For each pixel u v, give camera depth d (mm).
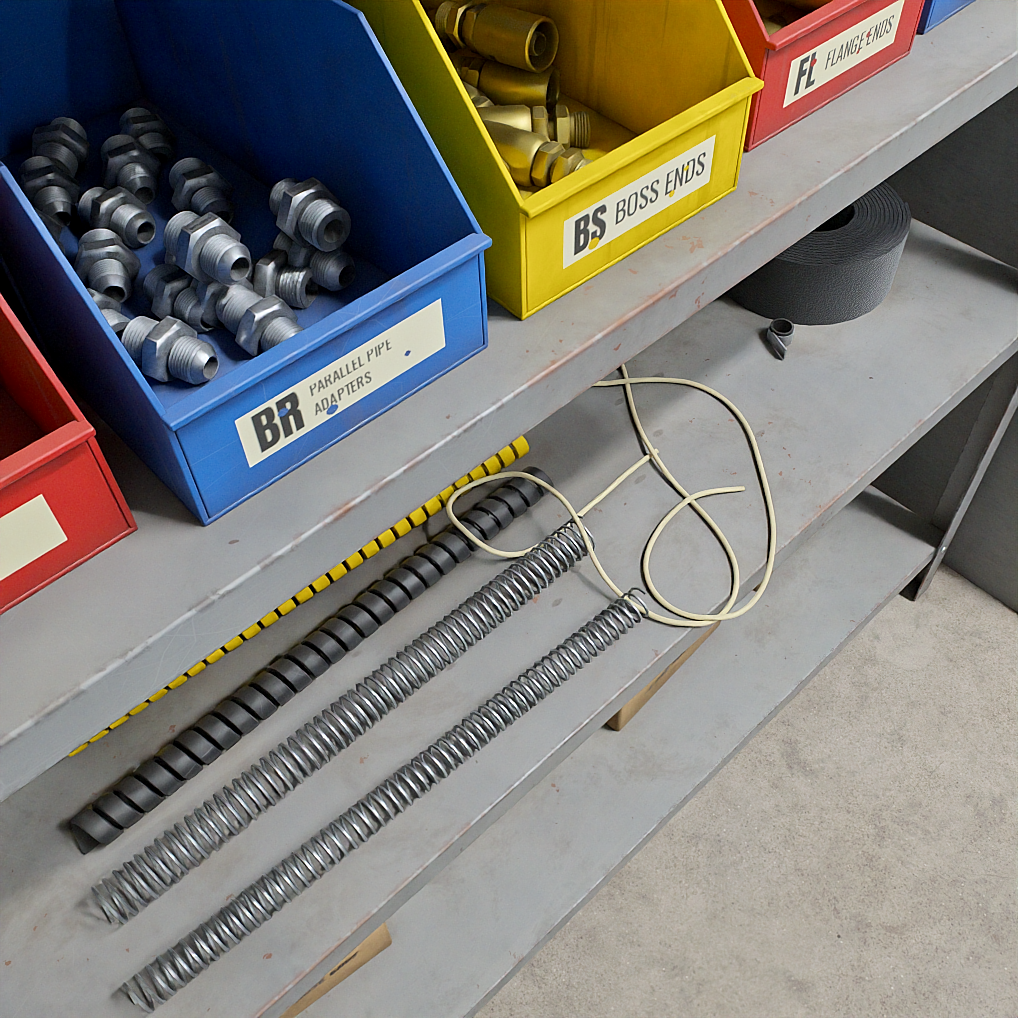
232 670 811
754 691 1239
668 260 511
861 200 1053
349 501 419
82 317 369
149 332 447
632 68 551
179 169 529
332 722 781
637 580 855
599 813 1149
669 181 499
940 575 1482
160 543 408
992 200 1131
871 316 1051
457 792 744
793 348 1024
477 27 565
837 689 1373
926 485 1434
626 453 943
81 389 448
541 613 837
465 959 1056
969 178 1137
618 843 1127
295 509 417
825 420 963
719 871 1226
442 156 461
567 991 1147
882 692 1368
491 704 787
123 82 598
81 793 750
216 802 729
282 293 486
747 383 995
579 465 935
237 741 762
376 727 777
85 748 772
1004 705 1352
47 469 365
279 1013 676
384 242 488
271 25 456
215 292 469
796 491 910
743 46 531
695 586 850
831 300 1021
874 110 591
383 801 737
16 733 359
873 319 1048
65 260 351
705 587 849
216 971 671
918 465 1425
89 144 582
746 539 879
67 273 352
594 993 1145
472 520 861
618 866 1121
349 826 730
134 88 605
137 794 719
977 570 1451
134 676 385
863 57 592
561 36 579
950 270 1093
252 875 710
